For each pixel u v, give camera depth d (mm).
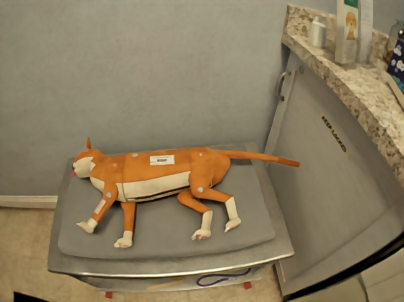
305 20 543
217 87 728
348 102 375
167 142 883
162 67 647
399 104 351
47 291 779
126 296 845
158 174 549
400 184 249
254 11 541
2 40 424
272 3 522
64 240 510
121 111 742
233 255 548
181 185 571
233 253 552
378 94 366
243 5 525
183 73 673
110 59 594
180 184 568
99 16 487
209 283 798
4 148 746
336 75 399
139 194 544
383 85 405
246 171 701
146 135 840
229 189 650
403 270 222
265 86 745
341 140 454
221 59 652
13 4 356
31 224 1034
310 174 609
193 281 803
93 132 787
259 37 606
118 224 556
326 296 462
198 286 788
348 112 408
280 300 838
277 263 842
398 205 269
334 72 407
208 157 585
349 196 430
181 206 605
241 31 587
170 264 528
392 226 278
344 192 450
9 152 770
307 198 630
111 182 529
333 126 481
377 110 320
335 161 484
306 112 602
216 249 529
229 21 561
